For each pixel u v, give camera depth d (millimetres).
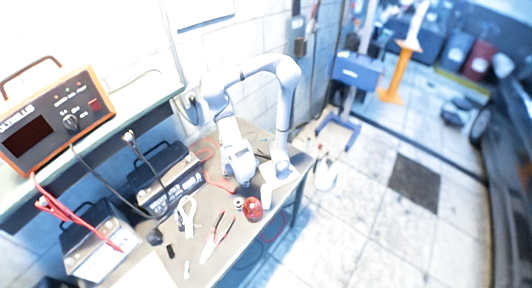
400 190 1680
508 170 1094
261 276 1265
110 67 547
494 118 1532
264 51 1167
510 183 1022
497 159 1327
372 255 1299
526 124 1008
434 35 3361
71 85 330
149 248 633
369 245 1357
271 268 1303
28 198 290
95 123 412
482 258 1087
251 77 1183
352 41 1976
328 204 1644
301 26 1324
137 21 549
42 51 358
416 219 1451
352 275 1218
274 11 1063
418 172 1807
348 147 1965
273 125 1694
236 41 954
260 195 792
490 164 1421
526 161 909
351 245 1375
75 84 336
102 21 460
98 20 449
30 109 271
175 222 711
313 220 1551
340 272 1244
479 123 1914
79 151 371
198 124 1006
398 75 2535
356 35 1928
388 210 1547
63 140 354
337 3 1666
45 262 531
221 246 648
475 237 1225
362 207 1595
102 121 428
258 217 687
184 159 726
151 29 601
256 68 492
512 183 997
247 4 888
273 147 765
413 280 1116
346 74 1614
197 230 690
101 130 421
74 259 438
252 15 950
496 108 1535
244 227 697
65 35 393
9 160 258
